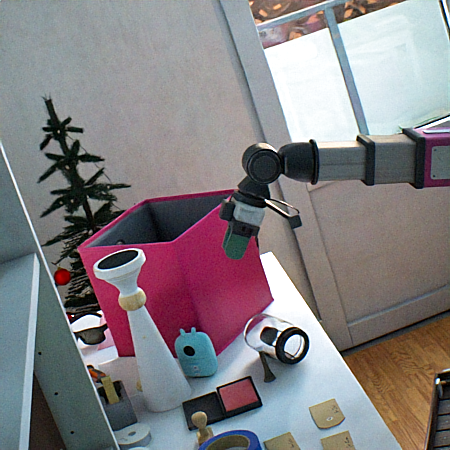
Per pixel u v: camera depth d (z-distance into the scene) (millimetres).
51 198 3143
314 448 1569
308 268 3326
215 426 1758
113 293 2139
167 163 3141
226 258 2106
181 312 2037
